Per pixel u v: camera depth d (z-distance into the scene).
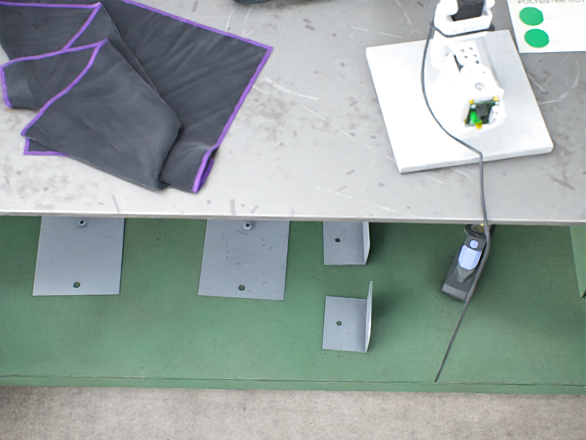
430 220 1.088
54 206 1.084
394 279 1.787
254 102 1.161
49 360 1.695
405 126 1.131
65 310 1.743
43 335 1.718
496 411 1.894
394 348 1.719
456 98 1.114
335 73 1.186
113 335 1.721
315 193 1.099
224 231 1.829
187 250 1.809
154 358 1.701
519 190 1.106
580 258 1.402
